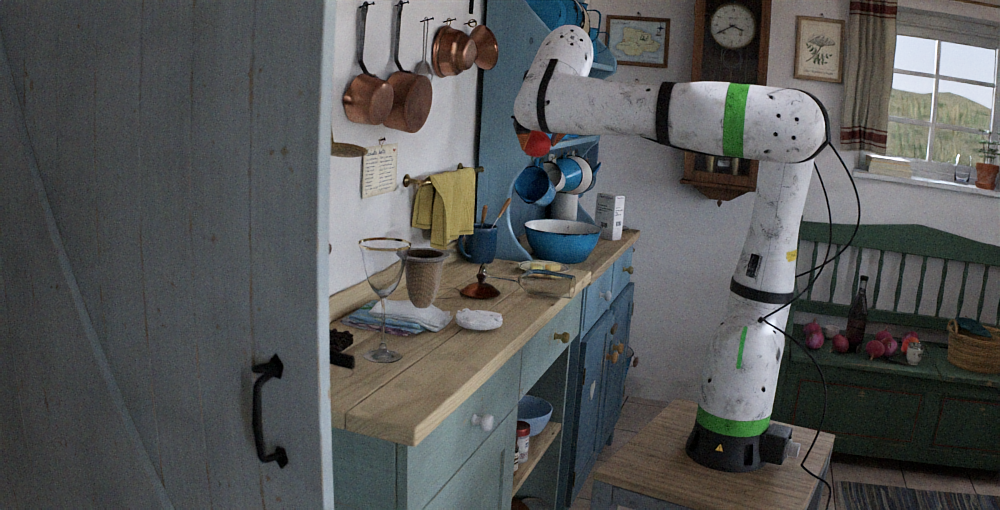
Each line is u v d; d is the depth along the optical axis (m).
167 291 0.928
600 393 2.468
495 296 1.727
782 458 1.283
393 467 1.103
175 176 0.886
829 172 2.990
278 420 0.885
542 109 1.333
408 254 1.395
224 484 0.953
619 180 3.293
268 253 0.843
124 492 1.035
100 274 0.988
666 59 3.104
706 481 1.259
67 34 0.941
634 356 3.326
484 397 1.388
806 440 1.420
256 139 0.822
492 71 2.067
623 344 2.548
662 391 3.393
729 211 3.161
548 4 2.051
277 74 0.795
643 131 1.293
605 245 2.482
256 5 0.792
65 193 0.993
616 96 1.290
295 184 0.810
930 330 2.957
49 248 1.006
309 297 0.829
